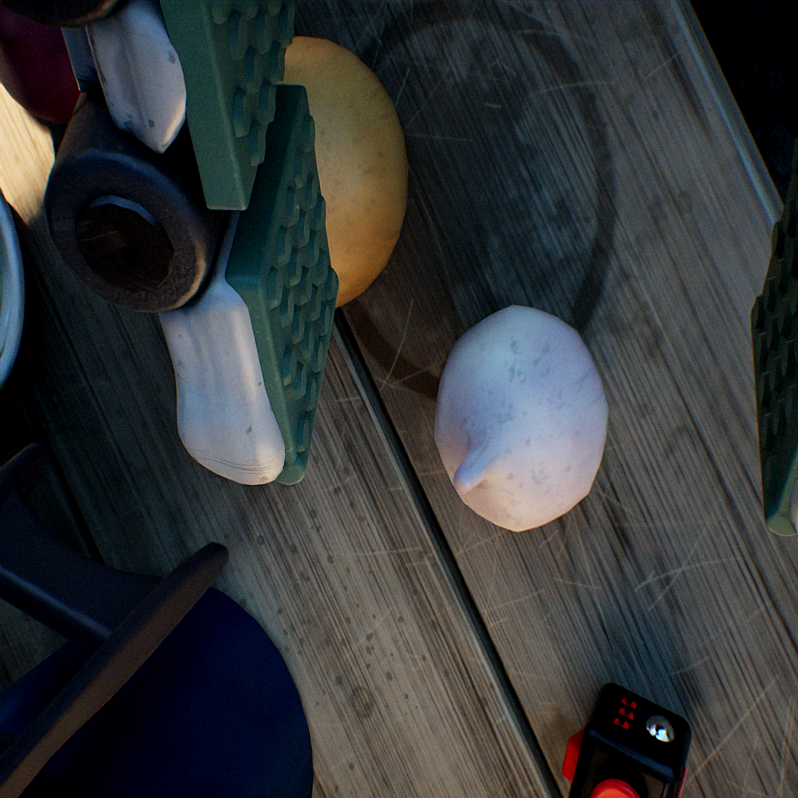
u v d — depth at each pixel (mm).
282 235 102
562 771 373
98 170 90
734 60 1083
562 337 341
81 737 355
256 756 405
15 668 503
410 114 381
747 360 350
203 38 82
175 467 447
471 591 405
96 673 304
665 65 344
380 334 400
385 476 409
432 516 412
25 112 446
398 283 393
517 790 410
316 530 425
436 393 395
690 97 343
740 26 1076
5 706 366
